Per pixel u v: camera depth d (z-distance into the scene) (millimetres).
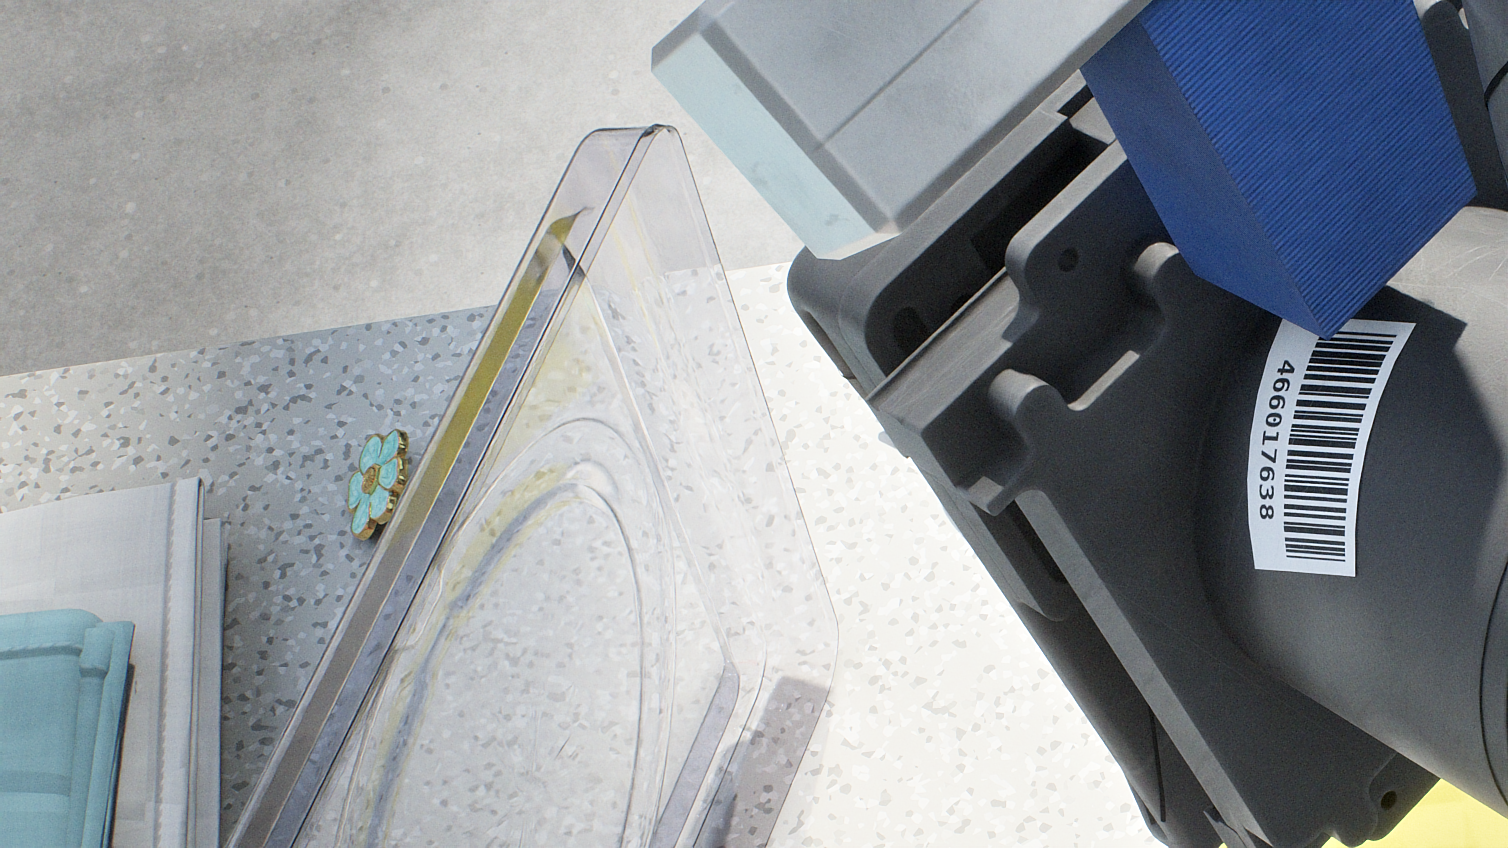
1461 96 356
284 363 905
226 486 885
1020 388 333
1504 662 319
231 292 2082
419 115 2143
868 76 281
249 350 908
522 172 2108
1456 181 329
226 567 864
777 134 282
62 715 811
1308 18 307
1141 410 343
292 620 860
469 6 2188
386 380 898
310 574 867
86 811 802
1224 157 307
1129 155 324
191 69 2185
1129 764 395
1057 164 349
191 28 2204
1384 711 340
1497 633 319
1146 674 364
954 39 283
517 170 2110
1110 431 341
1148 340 341
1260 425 344
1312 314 323
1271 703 371
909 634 838
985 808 809
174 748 820
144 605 841
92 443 897
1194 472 351
